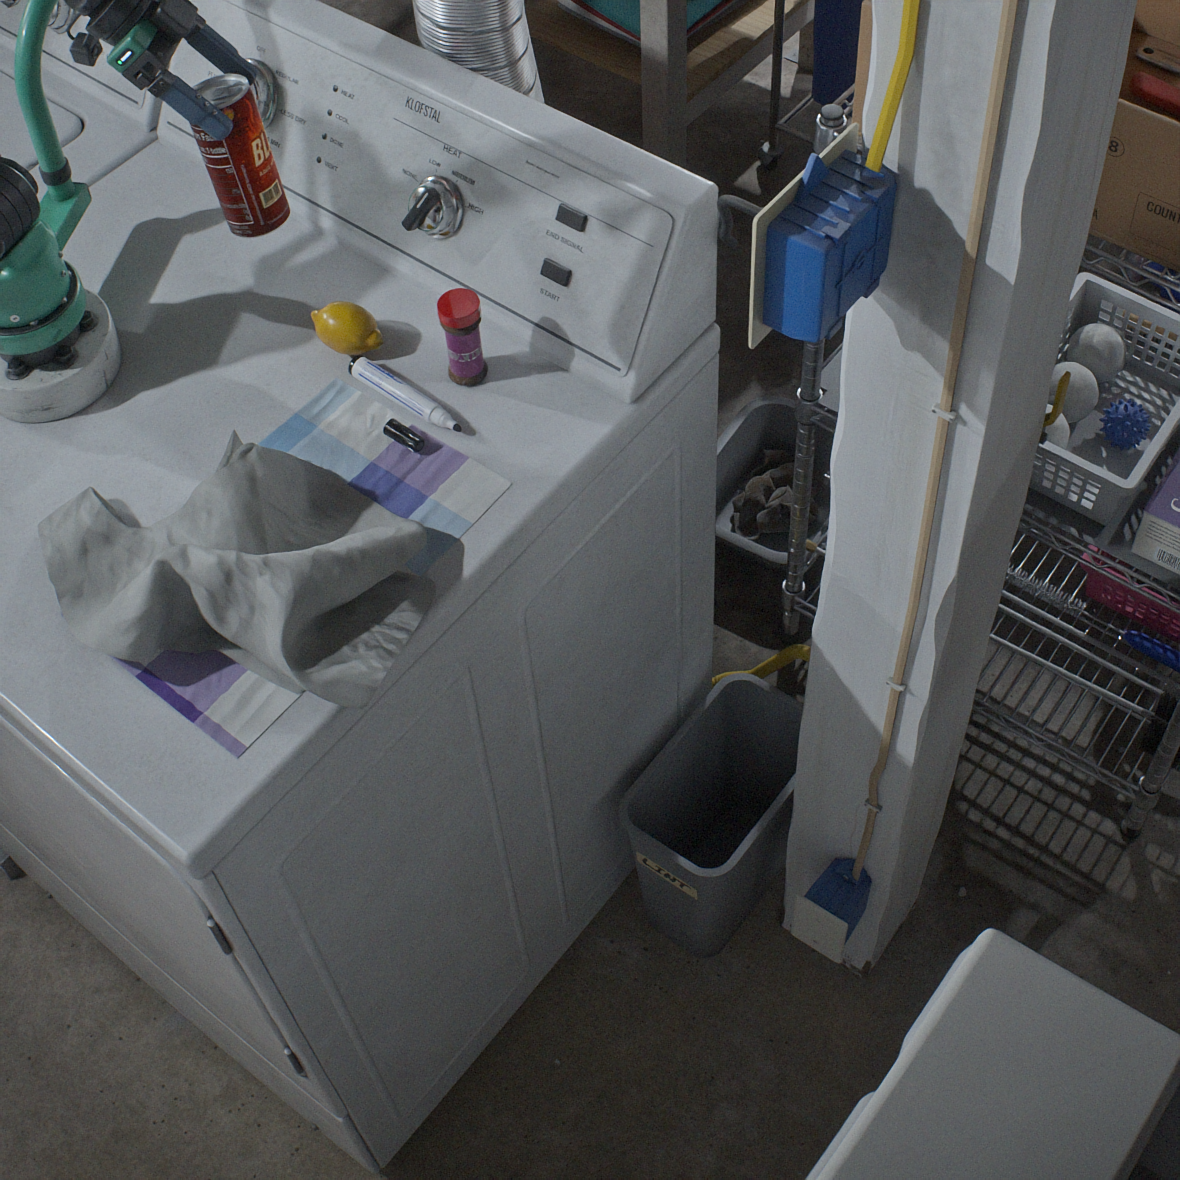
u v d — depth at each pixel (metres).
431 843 1.510
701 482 1.697
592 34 3.054
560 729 1.662
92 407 1.469
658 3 2.722
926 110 1.072
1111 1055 0.475
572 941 2.007
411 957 1.588
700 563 1.799
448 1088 1.859
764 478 2.527
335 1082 1.561
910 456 1.304
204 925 1.291
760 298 1.117
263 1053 1.643
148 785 1.195
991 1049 0.477
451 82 1.539
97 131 1.755
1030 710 2.301
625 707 1.796
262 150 1.212
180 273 1.599
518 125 1.494
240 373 1.504
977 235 1.105
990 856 2.136
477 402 1.484
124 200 1.678
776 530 2.502
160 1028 1.929
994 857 2.135
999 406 1.231
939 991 0.511
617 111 3.271
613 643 1.683
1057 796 2.202
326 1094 1.559
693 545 1.756
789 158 3.173
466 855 1.595
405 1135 1.805
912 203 1.132
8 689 1.250
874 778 1.651
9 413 1.447
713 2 3.029
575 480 1.433
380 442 1.446
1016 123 1.032
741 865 1.867
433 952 1.632
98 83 1.773
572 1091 1.897
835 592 1.492
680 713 1.963
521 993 1.929
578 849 1.872
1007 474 1.361
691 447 1.633
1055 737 2.269
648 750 1.928
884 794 1.673
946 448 1.270
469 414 1.473
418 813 1.457
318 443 1.444
